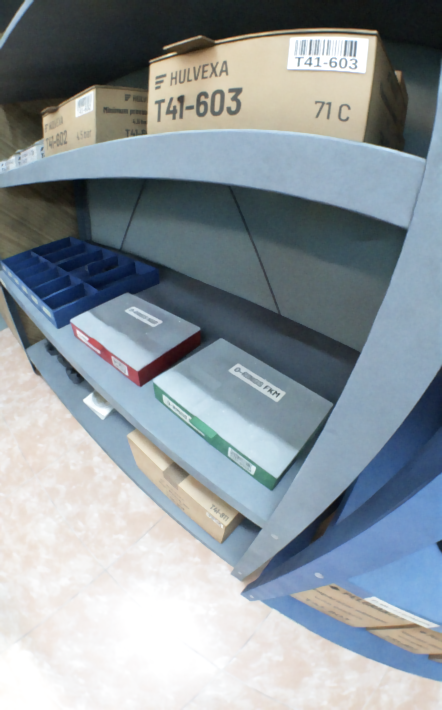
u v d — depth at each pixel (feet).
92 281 2.156
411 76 0.768
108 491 2.459
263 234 1.901
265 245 1.938
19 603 1.390
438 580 0.560
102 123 0.645
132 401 1.337
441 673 0.786
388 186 0.268
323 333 1.997
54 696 0.799
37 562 1.748
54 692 0.832
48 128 0.786
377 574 0.614
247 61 0.329
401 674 1.071
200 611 1.695
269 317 2.061
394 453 0.969
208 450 1.166
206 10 0.694
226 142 0.363
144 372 1.388
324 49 0.251
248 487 1.044
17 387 3.330
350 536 0.496
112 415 2.695
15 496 2.187
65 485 2.418
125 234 2.859
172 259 2.625
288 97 0.340
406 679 1.012
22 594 1.467
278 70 0.315
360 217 1.427
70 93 1.906
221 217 2.041
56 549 1.897
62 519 2.137
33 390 3.333
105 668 1.162
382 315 0.349
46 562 1.775
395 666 0.973
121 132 0.715
